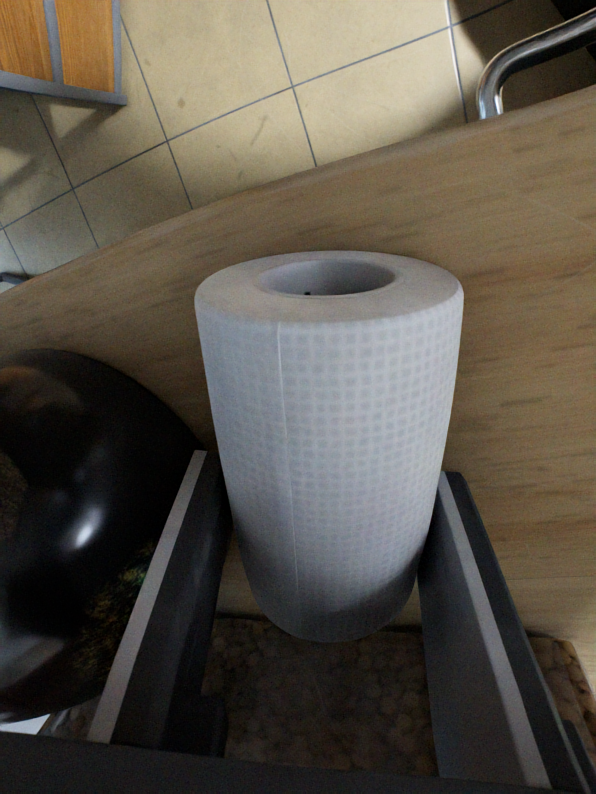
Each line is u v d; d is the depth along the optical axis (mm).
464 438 102
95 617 87
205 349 64
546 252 76
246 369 56
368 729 117
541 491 104
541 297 81
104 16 768
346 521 66
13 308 120
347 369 52
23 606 80
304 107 826
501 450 101
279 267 75
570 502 103
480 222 77
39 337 123
